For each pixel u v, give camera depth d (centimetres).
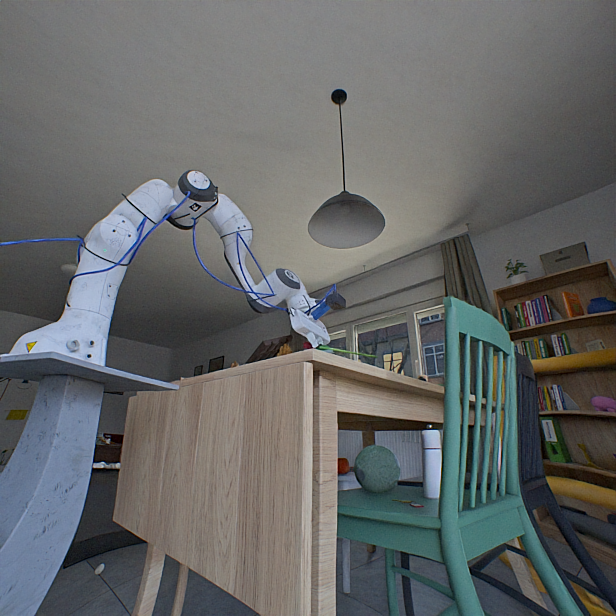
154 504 83.1
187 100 203.3
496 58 179.0
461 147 232.9
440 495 58.3
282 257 384.5
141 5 163.2
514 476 79.6
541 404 234.8
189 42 171.7
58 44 182.5
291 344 445.1
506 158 238.8
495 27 169.2
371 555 166.8
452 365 63.4
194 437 77.2
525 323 259.2
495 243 319.3
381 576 139.4
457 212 303.4
